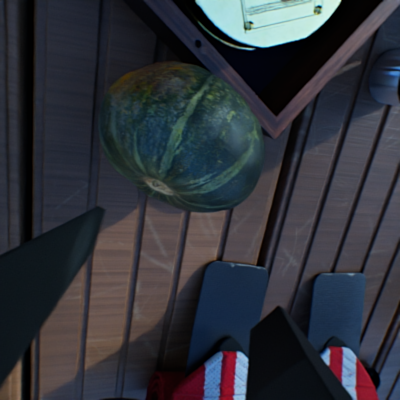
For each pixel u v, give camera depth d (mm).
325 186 230
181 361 249
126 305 221
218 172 125
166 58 172
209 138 119
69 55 160
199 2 134
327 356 254
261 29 144
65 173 178
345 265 260
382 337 305
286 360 69
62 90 164
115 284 210
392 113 221
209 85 125
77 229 53
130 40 164
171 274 219
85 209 188
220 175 126
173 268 219
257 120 141
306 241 240
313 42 178
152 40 167
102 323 218
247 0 138
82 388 233
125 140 125
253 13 141
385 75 195
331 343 257
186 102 119
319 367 65
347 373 258
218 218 214
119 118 124
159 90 119
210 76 131
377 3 154
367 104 214
